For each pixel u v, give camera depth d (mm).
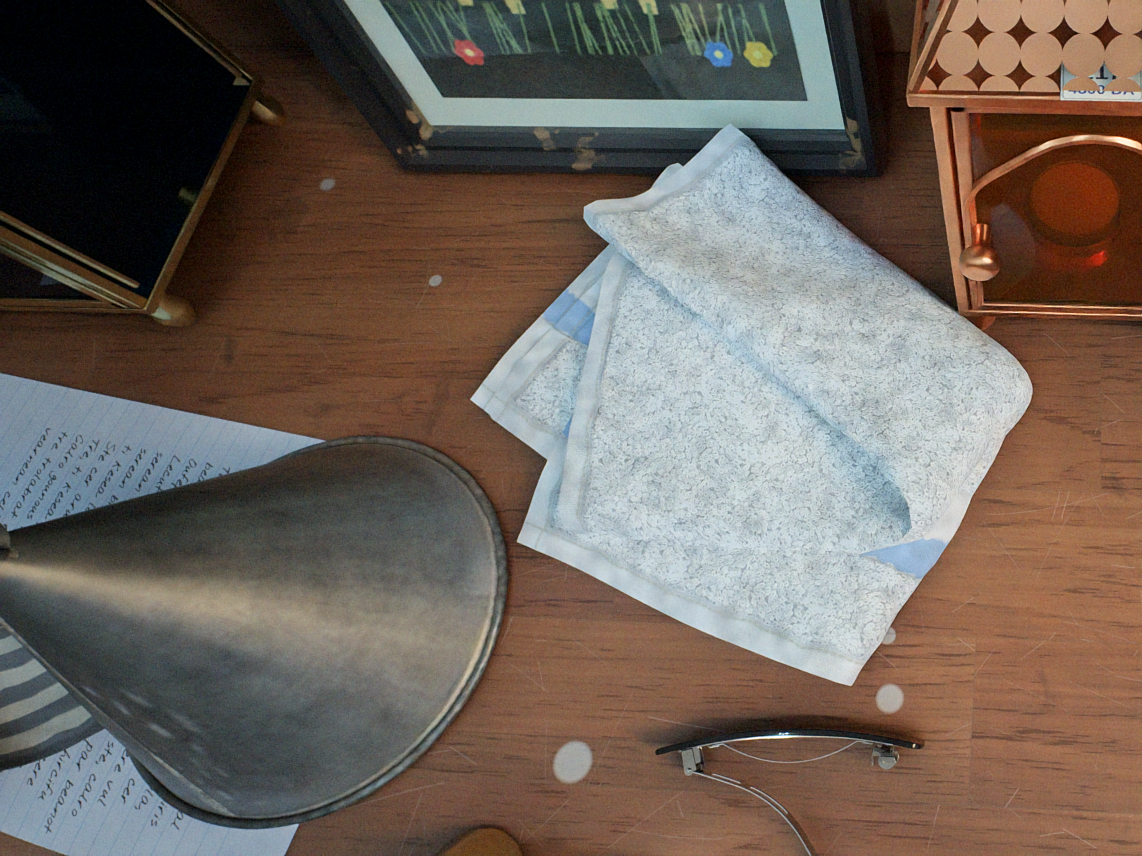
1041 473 345
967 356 323
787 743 308
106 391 368
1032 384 360
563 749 309
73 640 234
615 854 295
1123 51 213
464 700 312
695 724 311
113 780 307
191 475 351
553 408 347
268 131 420
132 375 370
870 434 305
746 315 327
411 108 384
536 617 327
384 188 406
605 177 405
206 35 376
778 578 315
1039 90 220
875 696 314
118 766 309
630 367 339
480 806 302
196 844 298
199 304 383
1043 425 353
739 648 321
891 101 418
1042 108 224
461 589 316
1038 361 364
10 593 221
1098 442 349
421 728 306
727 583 315
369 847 298
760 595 313
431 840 298
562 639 323
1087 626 322
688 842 296
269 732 275
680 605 317
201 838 299
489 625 322
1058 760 304
